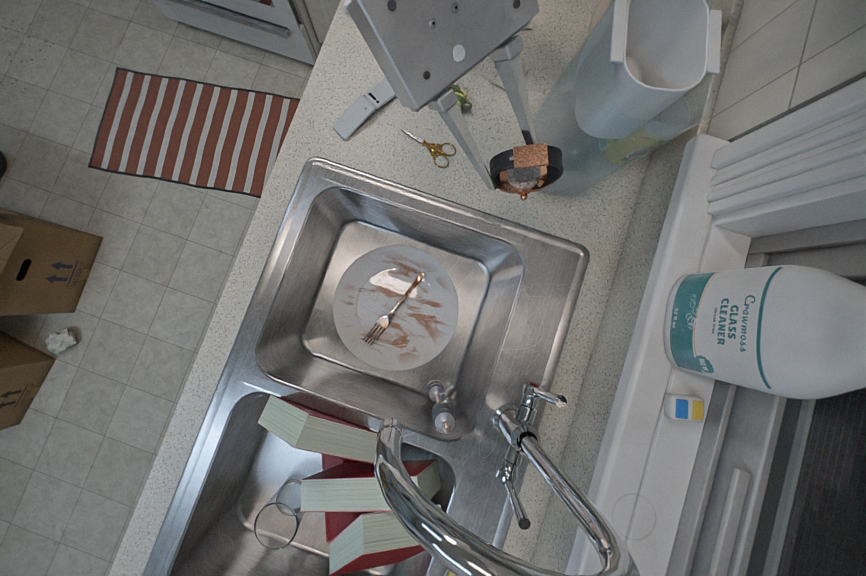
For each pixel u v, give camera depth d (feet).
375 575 2.183
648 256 1.582
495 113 1.898
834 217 1.057
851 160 0.918
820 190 1.008
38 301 4.259
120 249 4.853
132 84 5.085
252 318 1.780
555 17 1.954
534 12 0.883
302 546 2.208
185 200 4.922
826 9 1.163
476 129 1.889
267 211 1.847
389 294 2.350
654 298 1.337
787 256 1.226
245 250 1.826
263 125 5.014
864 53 0.994
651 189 1.741
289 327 2.109
